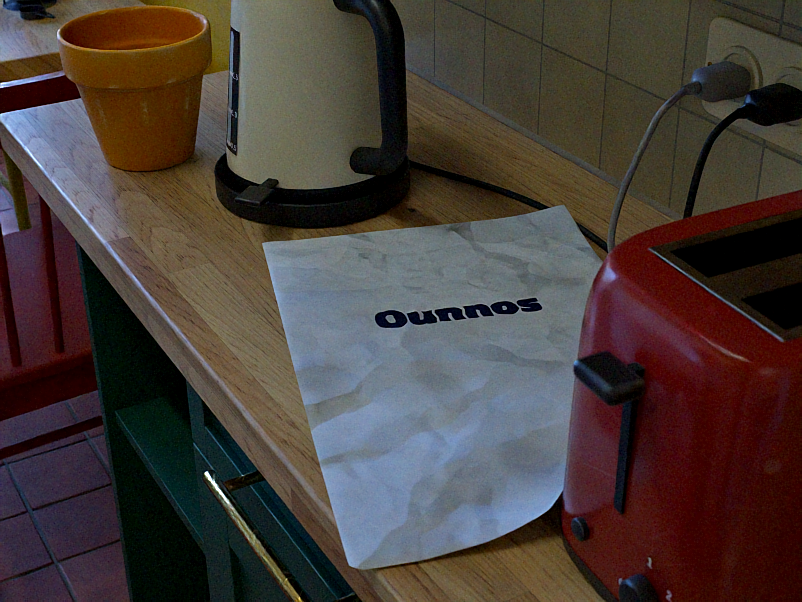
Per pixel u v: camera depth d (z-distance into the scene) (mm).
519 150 1257
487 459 812
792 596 615
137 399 1567
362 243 1080
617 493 651
